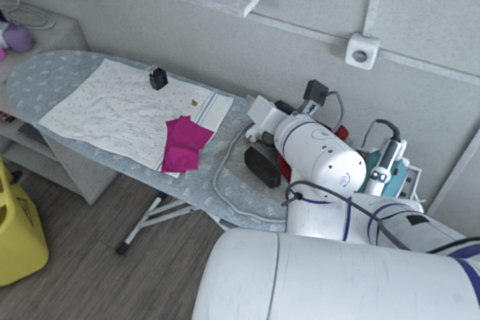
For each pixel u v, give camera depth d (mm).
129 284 1888
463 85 1054
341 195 667
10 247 1706
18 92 1333
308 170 719
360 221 768
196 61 1476
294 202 789
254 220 1039
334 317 211
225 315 214
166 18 1384
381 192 1001
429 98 1131
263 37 1247
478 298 218
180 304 1828
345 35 1108
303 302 216
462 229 1475
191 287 1871
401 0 966
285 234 269
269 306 215
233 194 1085
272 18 1172
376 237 637
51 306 1839
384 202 757
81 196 2172
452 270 237
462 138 1179
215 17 1278
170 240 2009
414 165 1350
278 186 1095
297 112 820
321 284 223
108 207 2128
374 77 1165
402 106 1194
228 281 225
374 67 1140
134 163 1153
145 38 1515
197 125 1222
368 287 222
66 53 1440
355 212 775
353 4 1030
